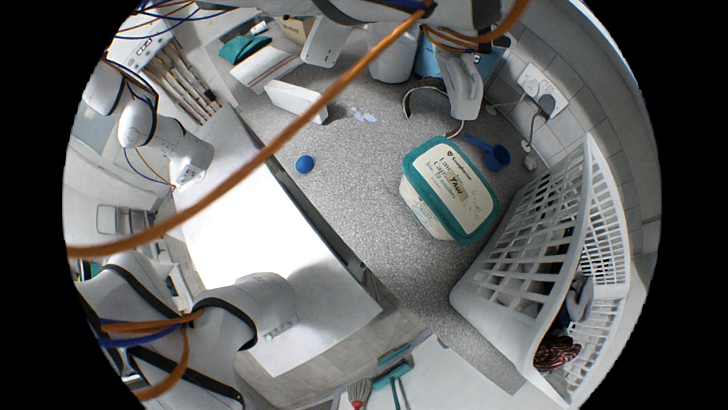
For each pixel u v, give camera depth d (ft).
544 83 0.767
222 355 0.381
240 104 1.498
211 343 0.378
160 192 4.184
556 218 0.520
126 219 2.687
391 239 1.152
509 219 1.020
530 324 0.311
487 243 1.101
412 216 1.185
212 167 1.604
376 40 1.069
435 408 1.260
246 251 1.385
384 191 1.227
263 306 0.900
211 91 3.471
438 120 1.379
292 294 1.269
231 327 0.555
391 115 1.389
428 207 0.866
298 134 1.359
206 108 3.987
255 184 1.536
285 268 1.353
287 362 1.128
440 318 1.008
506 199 1.202
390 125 1.363
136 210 3.204
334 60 1.163
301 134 1.358
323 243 1.402
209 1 0.177
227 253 1.377
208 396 0.169
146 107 0.577
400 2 0.197
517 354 0.291
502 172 1.259
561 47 0.391
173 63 1.828
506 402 0.641
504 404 0.633
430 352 2.666
